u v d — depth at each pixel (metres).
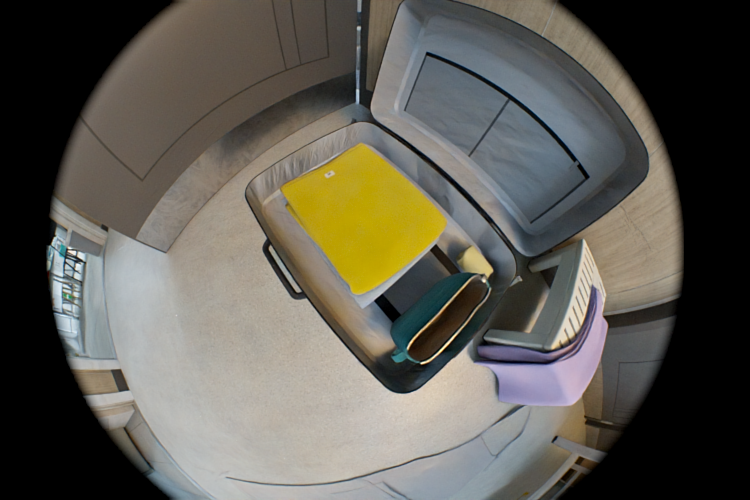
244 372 0.324
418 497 0.174
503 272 0.345
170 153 0.237
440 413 0.309
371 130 0.429
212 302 0.370
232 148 0.399
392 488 0.204
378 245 0.342
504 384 0.293
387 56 0.251
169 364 0.286
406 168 0.438
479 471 0.201
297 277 0.310
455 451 0.256
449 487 0.184
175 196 0.327
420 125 0.416
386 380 0.271
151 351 0.281
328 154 0.450
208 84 0.190
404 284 0.380
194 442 0.182
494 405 0.305
